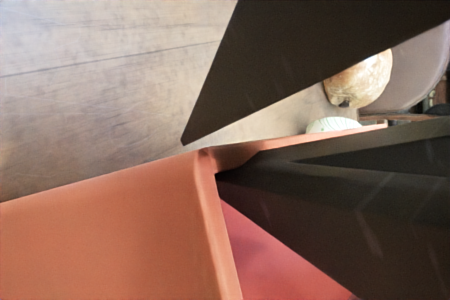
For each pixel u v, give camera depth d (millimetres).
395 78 706
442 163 54
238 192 62
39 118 156
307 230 50
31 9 153
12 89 147
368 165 59
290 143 89
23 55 151
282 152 70
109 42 185
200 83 242
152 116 208
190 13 235
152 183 65
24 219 101
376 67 397
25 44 151
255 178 61
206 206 58
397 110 711
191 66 235
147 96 205
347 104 435
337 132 116
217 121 58
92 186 79
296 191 51
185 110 230
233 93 51
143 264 68
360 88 405
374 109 722
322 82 422
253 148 75
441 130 55
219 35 260
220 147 65
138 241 69
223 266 58
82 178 172
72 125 168
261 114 308
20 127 150
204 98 58
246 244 210
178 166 62
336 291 187
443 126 56
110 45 185
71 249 86
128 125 194
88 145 175
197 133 65
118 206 72
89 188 80
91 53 176
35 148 155
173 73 222
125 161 192
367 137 63
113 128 186
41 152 157
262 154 73
